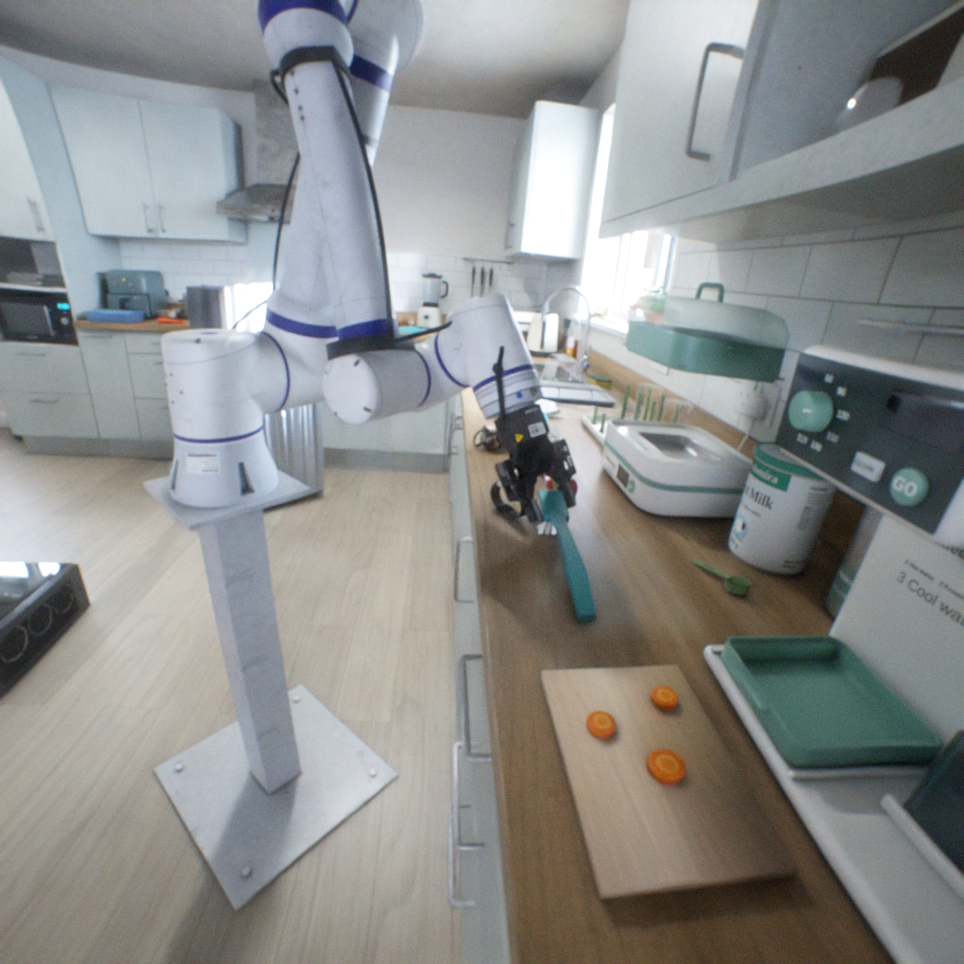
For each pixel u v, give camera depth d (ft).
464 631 3.772
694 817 1.087
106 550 7.060
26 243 9.861
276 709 3.714
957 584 1.200
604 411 4.959
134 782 3.912
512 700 1.450
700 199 2.221
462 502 5.125
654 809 1.103
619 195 3.370
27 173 8.010
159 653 5.310
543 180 7.671
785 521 2.144
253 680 3.453
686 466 2.595
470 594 3.351
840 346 2.593
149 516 8.145
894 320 2.246
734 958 0.870
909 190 1.756
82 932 3.026
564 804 1.145
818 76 1.878
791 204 2.185
